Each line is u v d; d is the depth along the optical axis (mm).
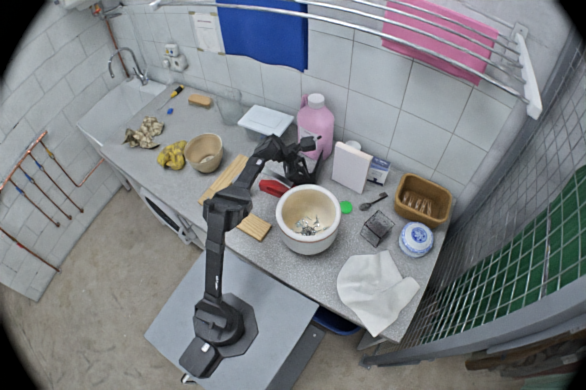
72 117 1525
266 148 816
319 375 1504
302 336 1629
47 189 1530
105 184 2088
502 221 1000
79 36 1248
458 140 874
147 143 1229
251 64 1138
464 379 1402
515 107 653
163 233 2022
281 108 1265
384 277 892
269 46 708
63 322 1571
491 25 527
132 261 1894
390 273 904
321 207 990
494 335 390
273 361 769
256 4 616
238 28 720
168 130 1312
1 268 1206
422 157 1030
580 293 211
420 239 916
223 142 1249
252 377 740
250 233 989
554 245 556
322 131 1032
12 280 1327
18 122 1101
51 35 1041
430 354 664
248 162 811
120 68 1718
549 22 399
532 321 296
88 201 1969
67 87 1372
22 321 1494
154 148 1251
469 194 1021
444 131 884
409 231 938
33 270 1545
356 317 848
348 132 1158
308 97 981
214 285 681
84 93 1532
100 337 1555
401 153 1079
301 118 1038
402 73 815
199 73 1369
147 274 1844
